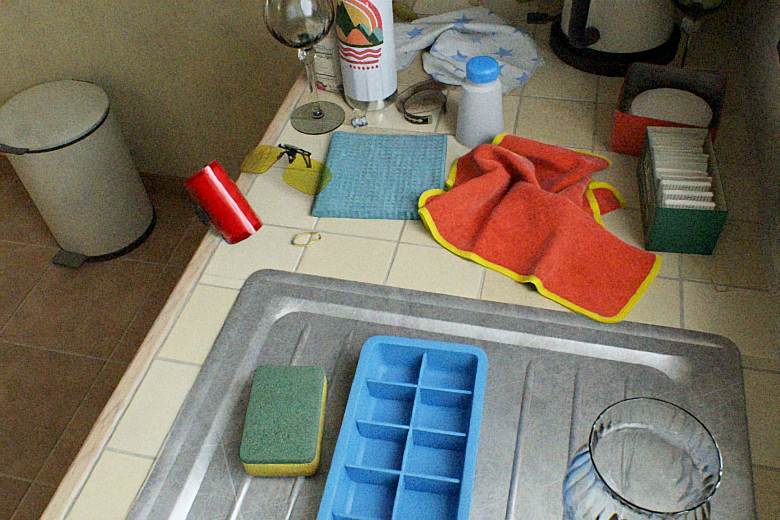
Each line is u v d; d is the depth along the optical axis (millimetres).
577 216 756
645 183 799
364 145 911
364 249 801
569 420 647
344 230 824
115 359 1832
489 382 679
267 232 828
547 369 685
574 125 932
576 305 727
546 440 635
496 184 819
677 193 747
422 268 777
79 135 1789
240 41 1771
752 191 830
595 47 990
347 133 927
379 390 657
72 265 2008
